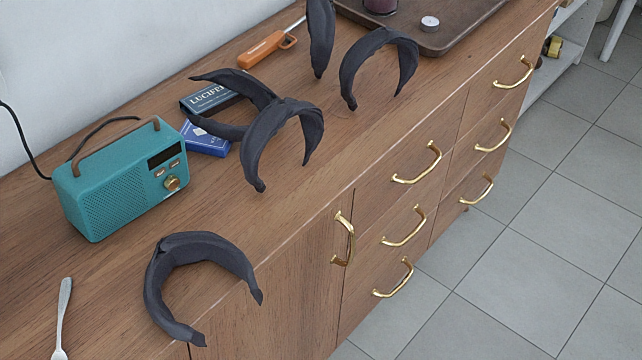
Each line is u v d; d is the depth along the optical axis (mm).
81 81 1134
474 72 1340
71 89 1126
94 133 1175
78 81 1129
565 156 2370
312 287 1254
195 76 1183
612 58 2784
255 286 939
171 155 1025
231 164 1138
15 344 893
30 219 1039
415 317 1893
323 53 1227
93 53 1124
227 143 1145
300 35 1405
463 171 1688
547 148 2395
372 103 1262
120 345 898
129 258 996
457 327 1876
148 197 1040
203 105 1209
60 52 1071
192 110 1198
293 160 1150
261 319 1137
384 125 1221
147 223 1043
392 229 1464
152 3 1171
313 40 1208
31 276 968
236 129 1119
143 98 1247
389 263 1580
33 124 1100
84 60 1117
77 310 932
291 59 1347
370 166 1148
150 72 1253
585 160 2359
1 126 1054
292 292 1187
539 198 2226
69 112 1148
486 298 1946
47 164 1121
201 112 1196
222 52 1354
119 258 995
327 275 1285
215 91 1237
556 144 2411
